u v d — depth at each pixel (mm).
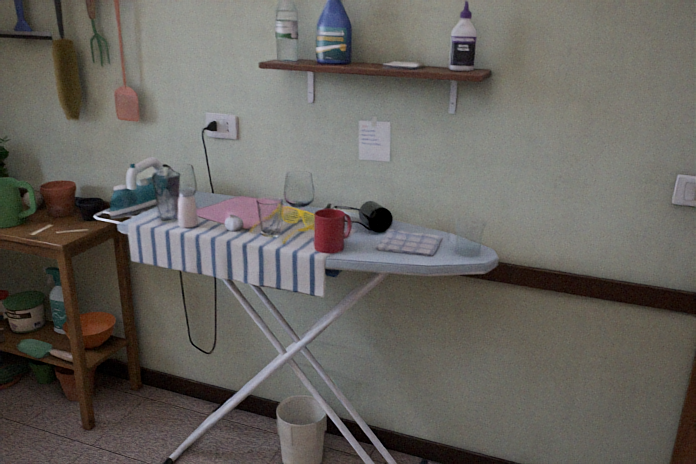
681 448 1894
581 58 1674
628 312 1841
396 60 1852
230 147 2150
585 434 2012
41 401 2534
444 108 1846
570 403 1997
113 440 2321
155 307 2508
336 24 1781
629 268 1800
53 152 2444
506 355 2024
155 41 2125
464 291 2006
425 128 1885
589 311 1881
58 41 2183
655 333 1832
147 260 1884
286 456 2183
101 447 2285
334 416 1995
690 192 1673
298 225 1889
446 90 1828
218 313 2401
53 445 2291
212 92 2108
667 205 1712
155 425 2405
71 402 2531
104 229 2260
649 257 1771
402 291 2087
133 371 2572
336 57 1809
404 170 1951
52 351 2358
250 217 1942
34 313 2543
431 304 2063
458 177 1896
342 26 1779
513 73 1747
